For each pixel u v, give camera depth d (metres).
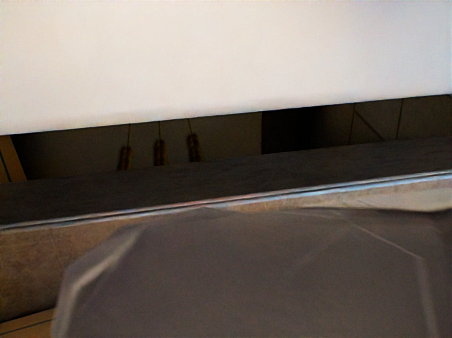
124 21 0.476
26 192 0.532
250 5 0.497
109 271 0.053
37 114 0.480
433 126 1.094
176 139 1.177
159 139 1.170
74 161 1.147
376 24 0.528
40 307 0.526
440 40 0.547
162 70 0.494
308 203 0.561
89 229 0.517
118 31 0.477
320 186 0.567
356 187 0.570
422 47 0.545
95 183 0.546
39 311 0.527
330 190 0.564
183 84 0.502
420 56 0.547
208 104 0.512
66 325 0.058
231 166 0.575
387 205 0.050
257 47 0.508
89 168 1.153
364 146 0.610
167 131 1.171
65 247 0.517
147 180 0.553
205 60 0.500
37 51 0.467
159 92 0.499
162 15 0.482
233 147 1.215
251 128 1.227
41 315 0.523
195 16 0.488
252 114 1.223
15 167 1.001
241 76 0.512
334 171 0.581
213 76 0.506
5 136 1.051
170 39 0.489
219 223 0.051
